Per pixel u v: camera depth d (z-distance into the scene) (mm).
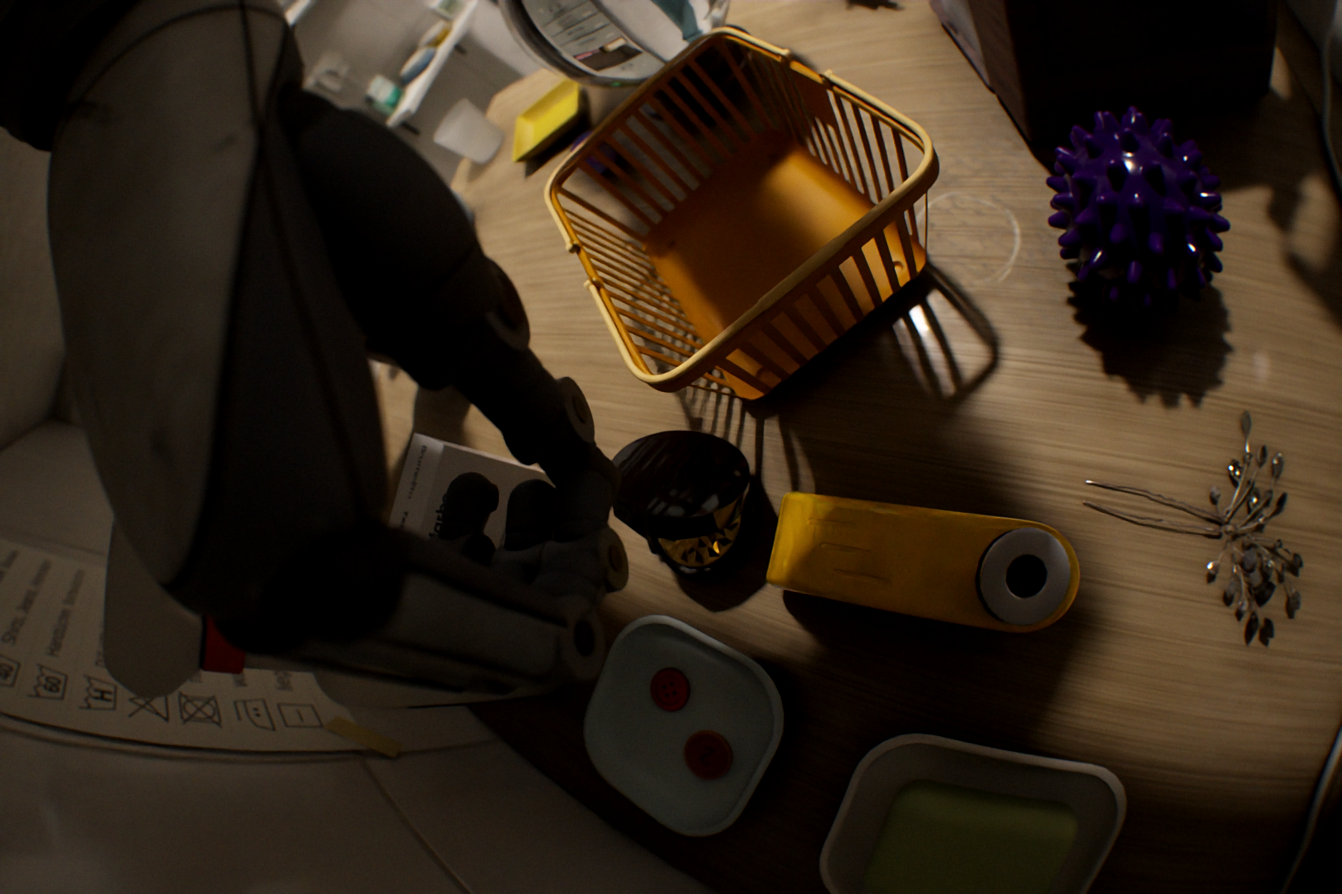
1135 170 92
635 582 264
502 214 470
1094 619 126
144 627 131
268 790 163
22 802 60
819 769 176
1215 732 71
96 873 62
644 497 204
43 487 307
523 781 253
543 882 170
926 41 221
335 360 53
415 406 474
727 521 201
